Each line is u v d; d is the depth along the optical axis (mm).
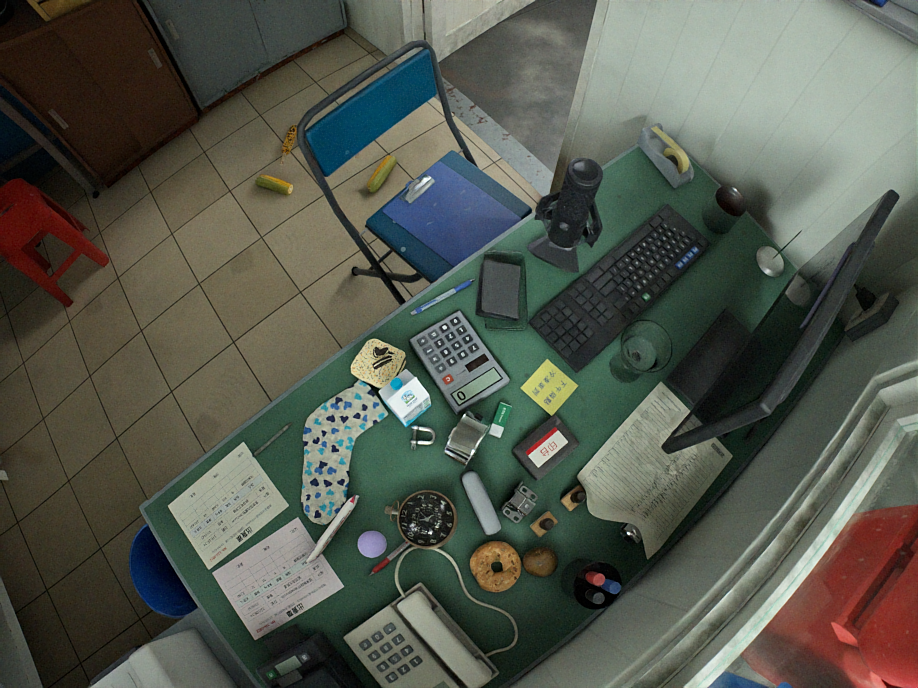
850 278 576
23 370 1706
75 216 1947
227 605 814
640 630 648
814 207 962
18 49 1333
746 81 910
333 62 2208
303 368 1729
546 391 951
